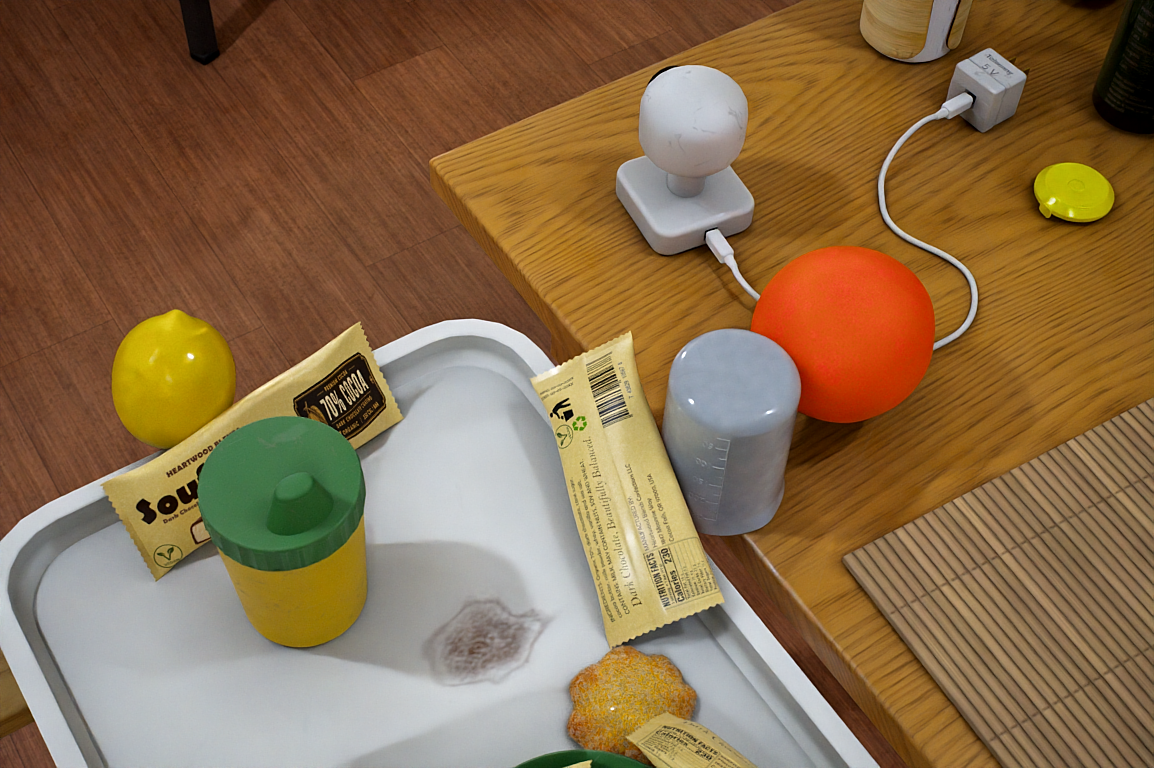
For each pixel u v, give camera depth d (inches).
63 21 87.61
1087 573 31.55
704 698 29.33
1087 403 34.49
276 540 26.50
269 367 72.55
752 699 29.33
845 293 30.78
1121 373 35.04
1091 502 32.63
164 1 88.89
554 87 85.04
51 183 79.69
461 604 30.47
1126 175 39.01
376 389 32.75
